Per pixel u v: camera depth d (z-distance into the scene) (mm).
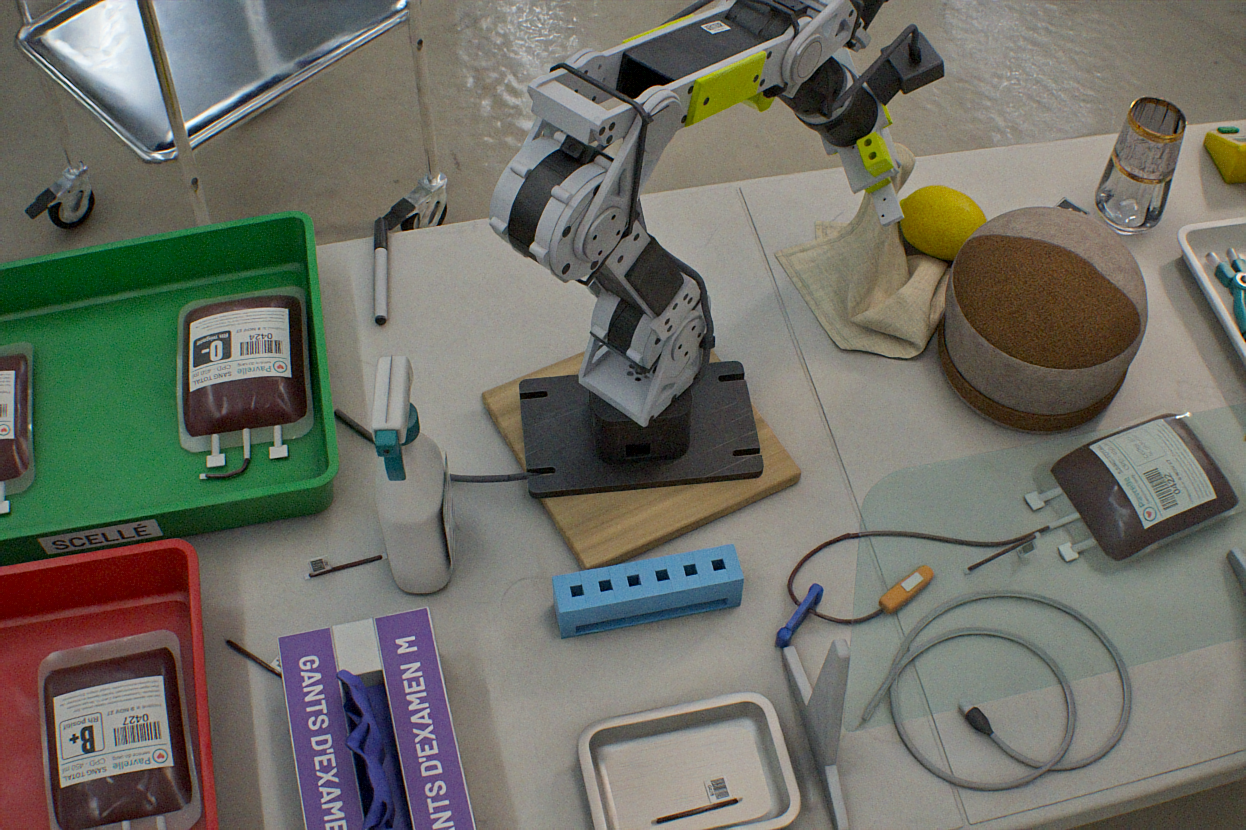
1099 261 1309
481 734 1190
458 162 2663
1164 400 1405
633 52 1039
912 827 1142
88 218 2581
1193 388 1415
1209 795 1926
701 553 1244
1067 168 1603
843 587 1277
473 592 1271
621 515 1301
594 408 1278
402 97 2774
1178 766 1170
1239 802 1919
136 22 2214
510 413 1368
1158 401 1404
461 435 1372
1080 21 2957
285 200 2604
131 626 1239
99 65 2150
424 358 1427
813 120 1242
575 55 1011
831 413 1391
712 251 1516
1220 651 1236
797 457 1360
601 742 1176
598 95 1043
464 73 2817
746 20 1115
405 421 1094
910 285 1429
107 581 1231
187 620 1244
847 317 1462
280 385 1364
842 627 1253
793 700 1211
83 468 1339
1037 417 1353
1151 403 1403
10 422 1341
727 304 1472
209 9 2230
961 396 1397
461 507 1324
